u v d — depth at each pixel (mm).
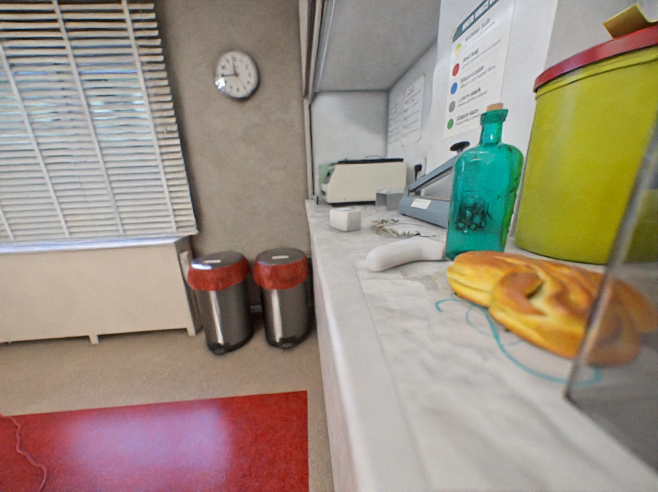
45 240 1549
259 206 1671
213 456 947
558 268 225
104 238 1566
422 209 678
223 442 997
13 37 1311
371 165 1118
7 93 1320
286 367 1384
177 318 1657
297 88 1479
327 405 847
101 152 1432
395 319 224
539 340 172
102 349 1612
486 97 535
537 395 142
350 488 353
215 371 1378
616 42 266
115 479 887
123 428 1074
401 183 1152
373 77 1277
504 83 487
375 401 144
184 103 1459
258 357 1473
